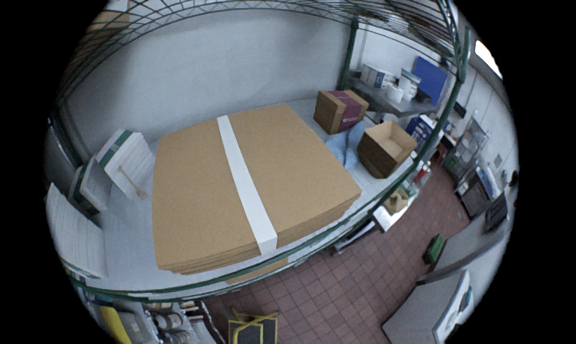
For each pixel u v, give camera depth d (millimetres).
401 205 715
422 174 858
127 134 256
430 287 677
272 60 435
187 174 215
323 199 203
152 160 309
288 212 190
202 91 407
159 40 215
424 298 611
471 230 666
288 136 280
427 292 652
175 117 416
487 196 857
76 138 160
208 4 194
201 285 206
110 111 243
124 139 244
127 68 205
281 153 252
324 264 1324
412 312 572
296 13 321
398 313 734
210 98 438
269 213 188
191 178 212
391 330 570
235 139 268
